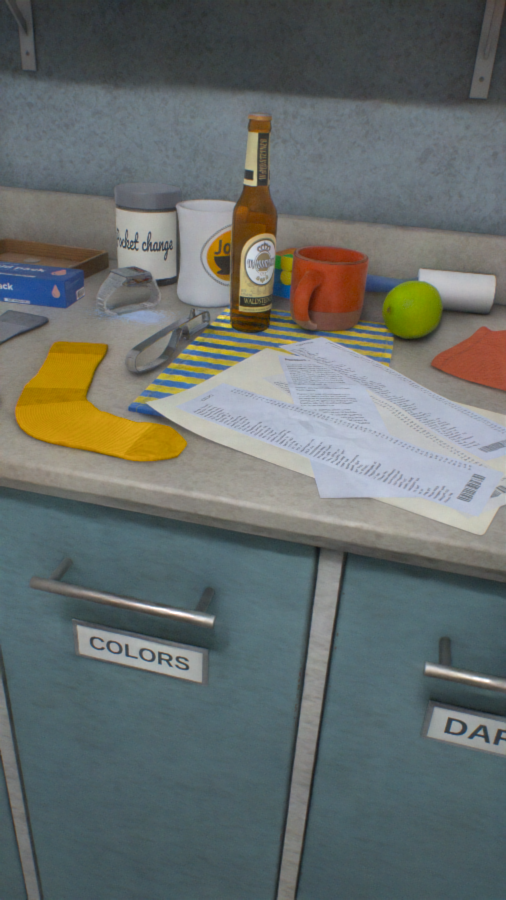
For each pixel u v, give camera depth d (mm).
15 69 1015
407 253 966
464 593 511
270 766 654
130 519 558
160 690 644
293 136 963
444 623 528
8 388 642
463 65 876
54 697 688
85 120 1024
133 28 951
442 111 905
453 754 589
